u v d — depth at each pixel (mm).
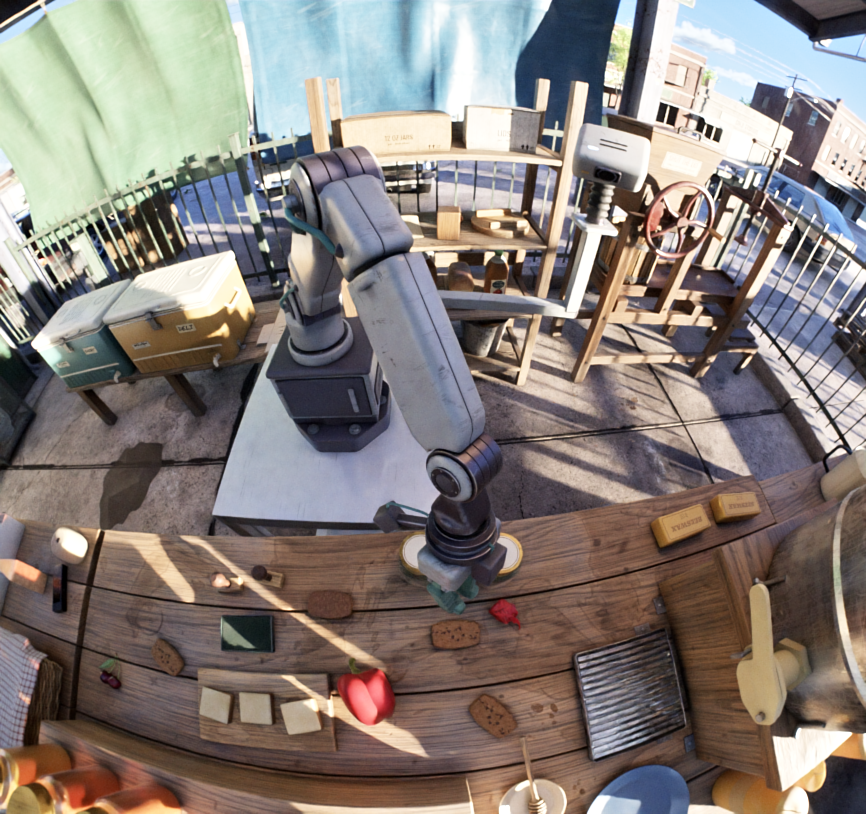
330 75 1524
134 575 501
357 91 1643
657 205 1094
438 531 304
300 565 554
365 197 204
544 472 1639
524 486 1594
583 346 1821
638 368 2099
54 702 283
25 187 1250
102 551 518
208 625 469
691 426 1814
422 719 408
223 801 227
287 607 507
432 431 253
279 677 421
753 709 215
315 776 336
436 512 298
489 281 1554
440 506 291
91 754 211
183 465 1617
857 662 147
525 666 459
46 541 500
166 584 502
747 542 374
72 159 1330
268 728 366
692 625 422
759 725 229
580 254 497
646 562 556
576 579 545
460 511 278
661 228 1220
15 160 1056
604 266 1601
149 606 470
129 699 351
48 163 1242
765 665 221
